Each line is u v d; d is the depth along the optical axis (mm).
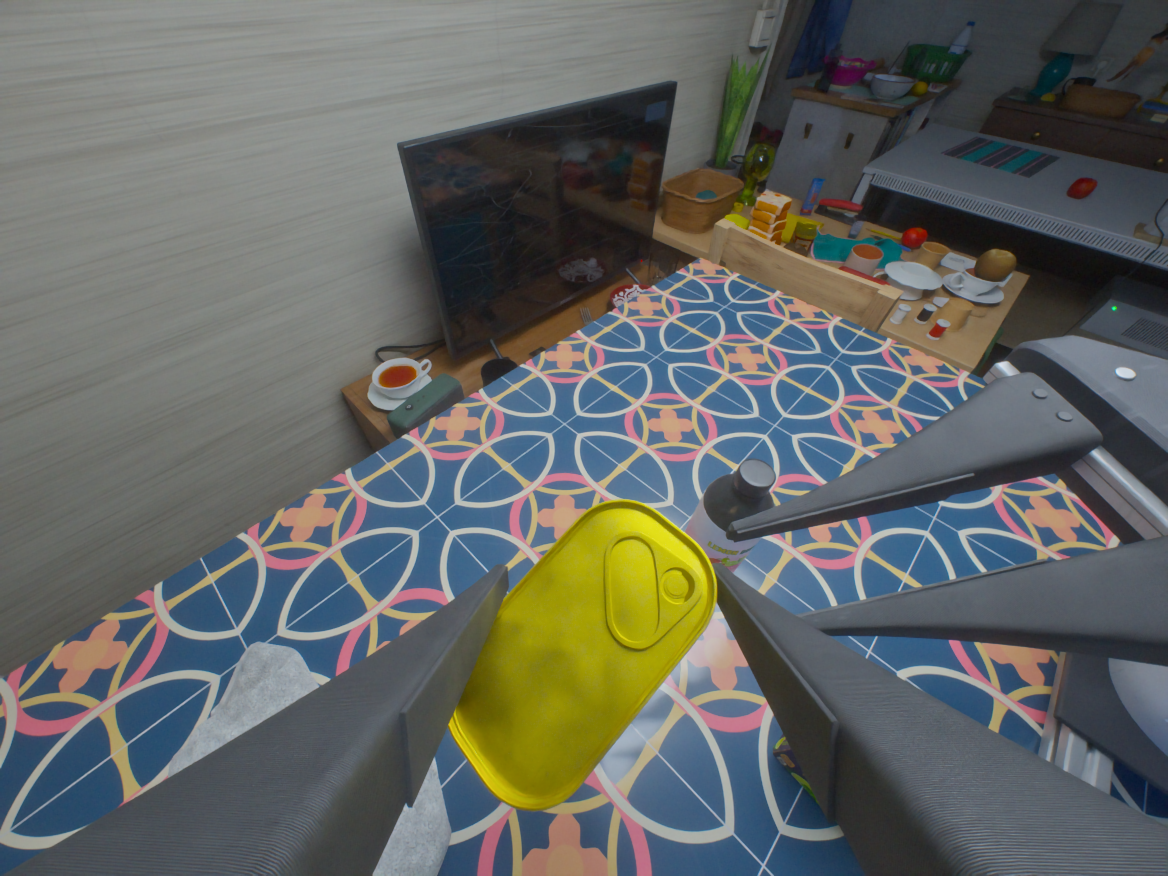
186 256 691
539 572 159
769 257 906
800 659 90
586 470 551
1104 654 127
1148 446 140
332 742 69
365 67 716
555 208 951
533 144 823
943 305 1076
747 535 160
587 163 943
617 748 365
